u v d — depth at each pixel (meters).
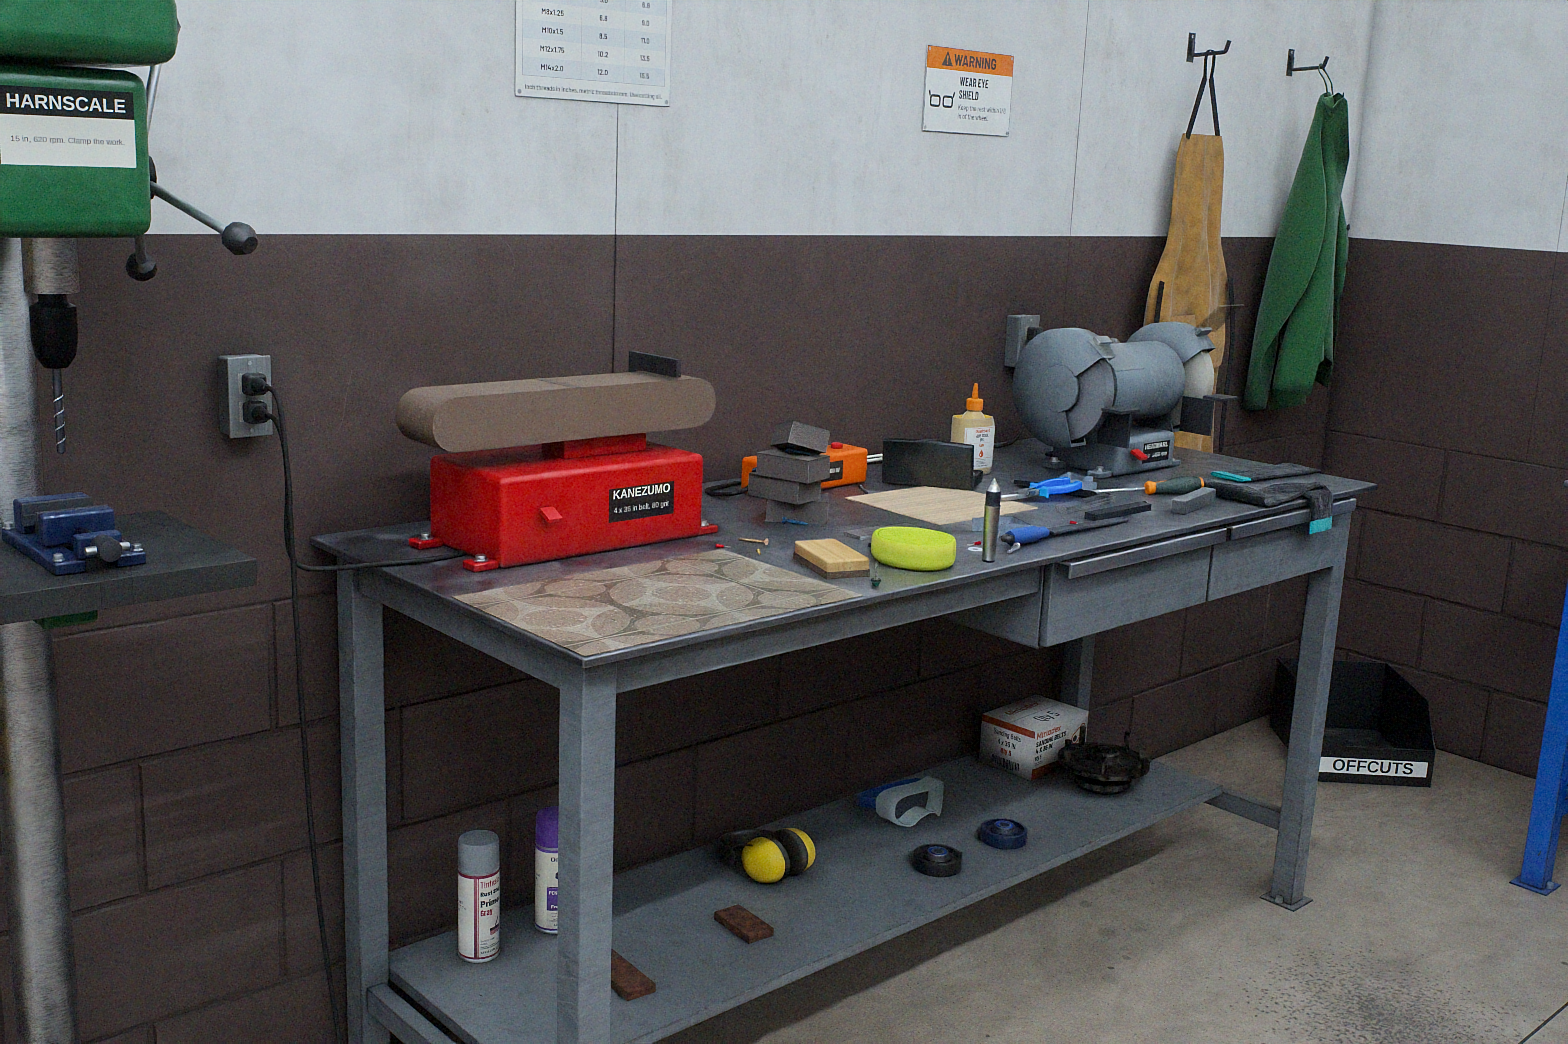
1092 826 3.032
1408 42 3.961
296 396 2.198
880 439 3.042
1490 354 3.898
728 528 2.414
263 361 2.113
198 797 2.208
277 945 2.340
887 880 2.764
